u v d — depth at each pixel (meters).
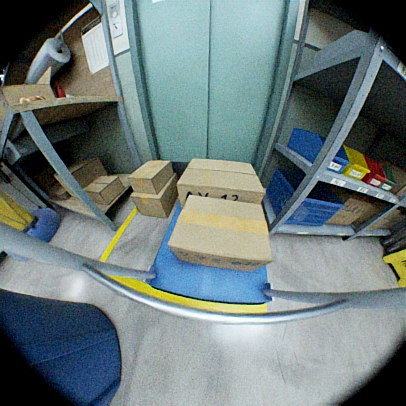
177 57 0.330
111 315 0.286
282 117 0.436
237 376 0.163
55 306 0.131
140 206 0.665
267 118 0.486
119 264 0.470
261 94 0.433
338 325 0.206
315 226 0.534
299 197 0.348
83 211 0.539
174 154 0.789
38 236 0.380
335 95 0.245
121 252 0.522
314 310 0.065
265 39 0.225
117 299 0.343
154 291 0.400
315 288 0.366
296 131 0.412
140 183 0.565
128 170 0.913
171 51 0.306
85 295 0.313
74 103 0.229
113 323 0.265
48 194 0.692
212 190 0.423
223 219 0.332
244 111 0.524
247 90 0.434
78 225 0.618
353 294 0.059
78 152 0.785
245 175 0.486
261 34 0.211
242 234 0.292
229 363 0.201
